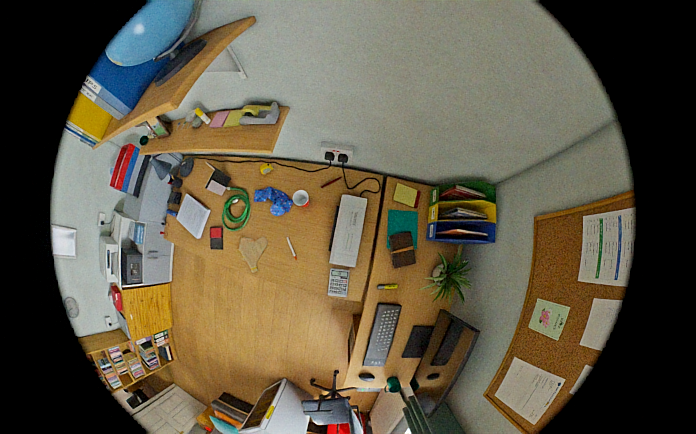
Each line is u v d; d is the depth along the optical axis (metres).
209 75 0.358
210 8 0.114
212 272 1.650
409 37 0.233
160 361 1.068
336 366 1.491
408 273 0.930
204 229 0.978
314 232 0.970
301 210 0.988
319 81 0.430
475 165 0.668
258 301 1.608
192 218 0.958
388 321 0.872
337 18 0.214
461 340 0.522
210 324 1.549
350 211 0.910
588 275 0.135
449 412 0.394
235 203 1.000
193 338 1.499
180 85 0.144
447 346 0.590
